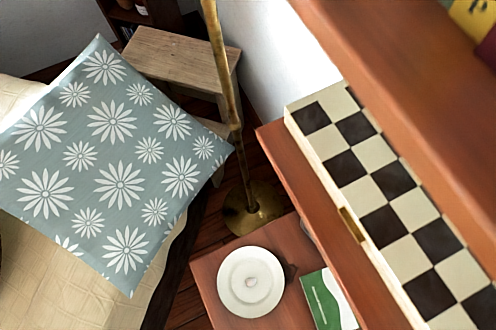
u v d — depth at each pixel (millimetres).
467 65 142
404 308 339
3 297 946
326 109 405
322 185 407
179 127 868
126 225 761
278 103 1116
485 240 118
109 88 802
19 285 958
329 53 166
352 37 151
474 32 146
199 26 1851
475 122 131
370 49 148
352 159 377
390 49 147
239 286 792
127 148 781
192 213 1214
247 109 1584
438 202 135
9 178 689
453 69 141
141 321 958
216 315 774
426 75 141
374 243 339
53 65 1682
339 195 369
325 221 389
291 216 860
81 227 723
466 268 326
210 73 1179
